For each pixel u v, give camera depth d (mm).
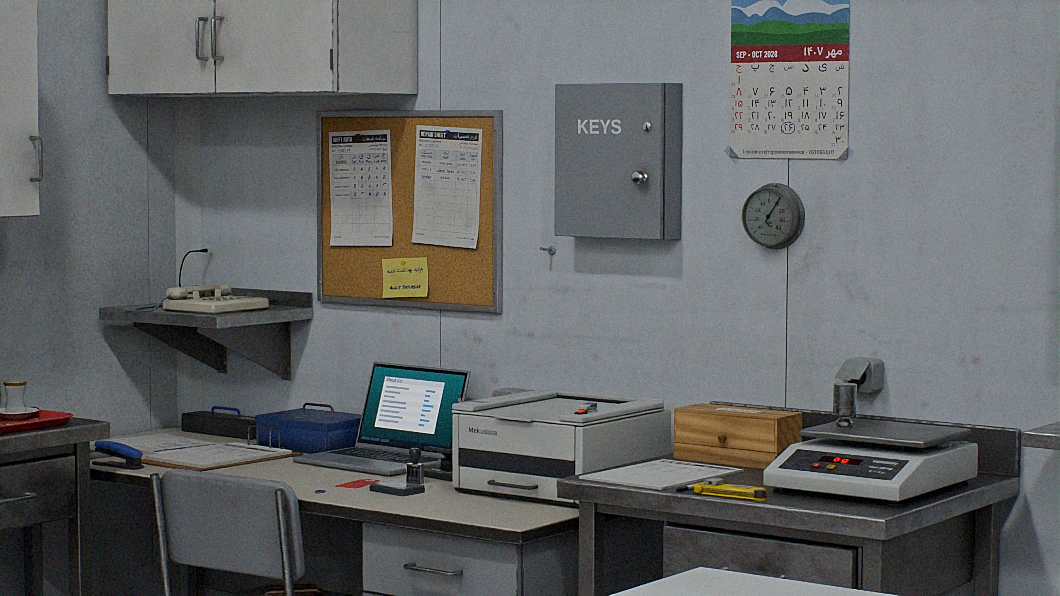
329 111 5441
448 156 5219
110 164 5564
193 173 5771
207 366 5797
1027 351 4352
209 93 5281
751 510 4052
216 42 5252
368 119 5369
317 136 5471
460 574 4432
